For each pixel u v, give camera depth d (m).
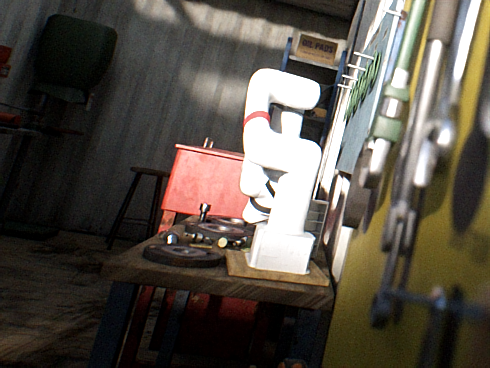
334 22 5.410
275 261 1.141
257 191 1.325
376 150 0.645
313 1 5.089
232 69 5.092
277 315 2.928
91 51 4.308
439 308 0.347
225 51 5.066
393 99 0.660
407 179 0.524
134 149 4.760
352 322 0.747
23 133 3.364
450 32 0.557
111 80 4.778
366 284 0.713
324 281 1.158
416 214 0.535
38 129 4.230
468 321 0.332
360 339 0.659
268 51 5.202
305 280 1.142
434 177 0.502
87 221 4.610
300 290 1.081
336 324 0.897
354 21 4.586
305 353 1.080
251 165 1.326
